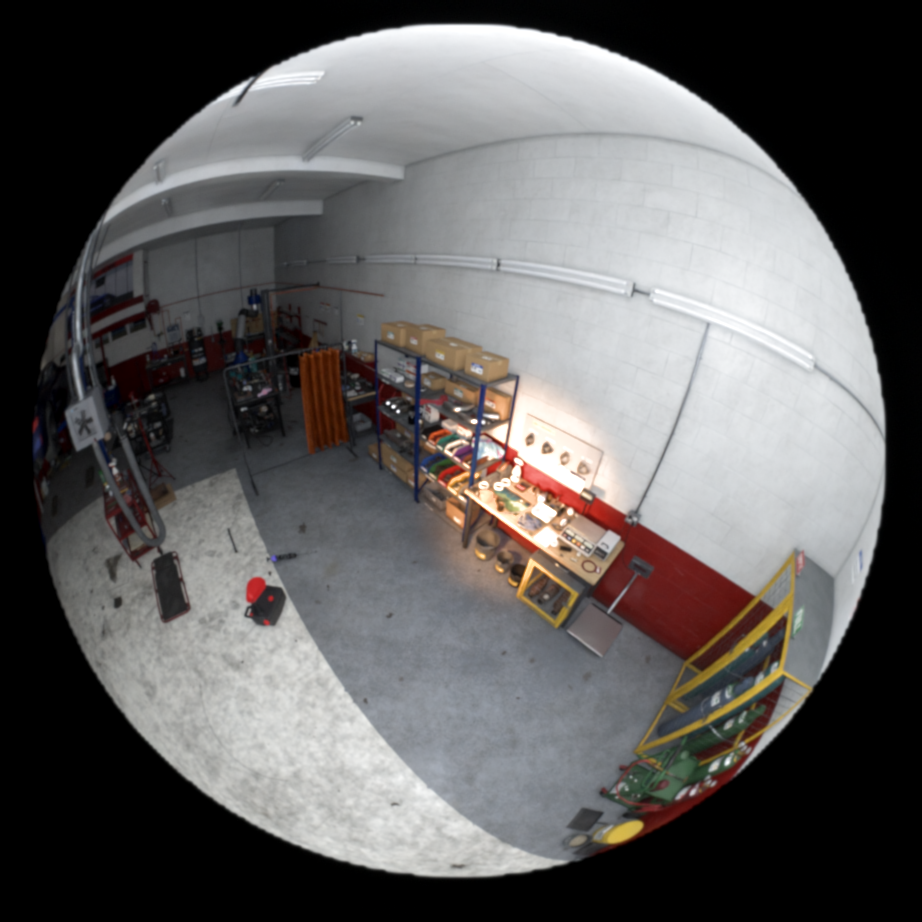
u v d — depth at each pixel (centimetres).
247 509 378.6
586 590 246.0
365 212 394.2
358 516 396.7
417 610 294.9
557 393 278.4
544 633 280.1
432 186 291.1
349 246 453.7
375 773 157.7
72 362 123.1
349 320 523.3
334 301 547.8
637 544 259.2
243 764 129.1
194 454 463.4
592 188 182.9
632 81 61.9
